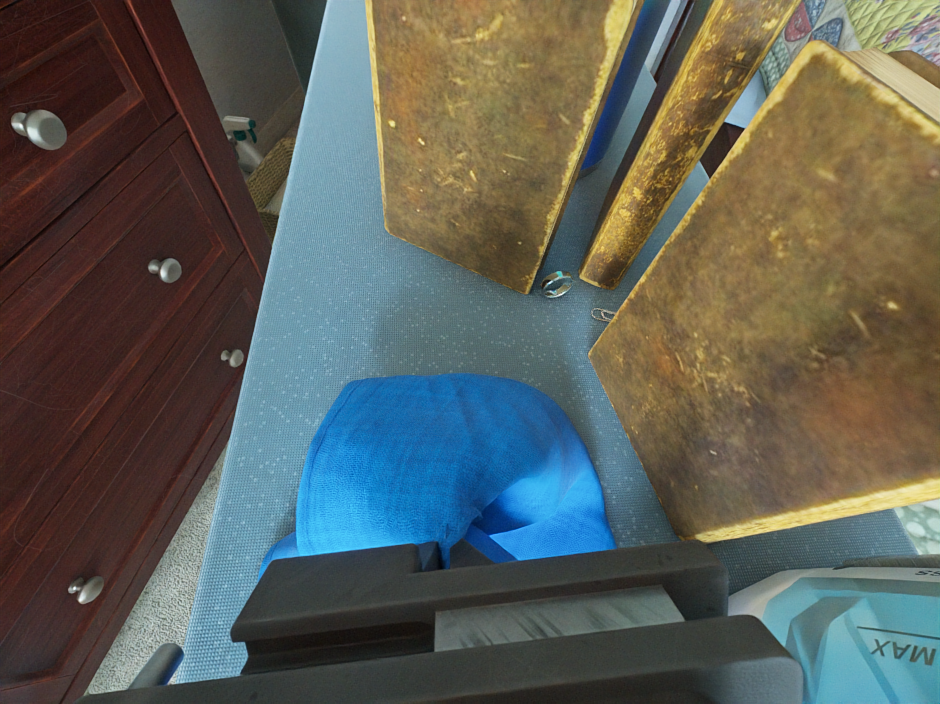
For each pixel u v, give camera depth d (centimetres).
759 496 16.1
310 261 28.6
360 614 7.3
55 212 43.9
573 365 26.2
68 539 55.9
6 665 52.7
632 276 30.6
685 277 17.5
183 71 53.8
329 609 7.3
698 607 7.5
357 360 25.0
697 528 19.8
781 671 5.7
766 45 16.5
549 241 27.6
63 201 44.4
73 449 53.2
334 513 15.9
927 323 10.3
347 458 16.5
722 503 18.0
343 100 38.7
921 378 10.6
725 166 14.8
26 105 39.7
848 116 11.0
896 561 16.5
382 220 31.2
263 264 83.0
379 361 25.1
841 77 11.0
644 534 21.4
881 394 11.5
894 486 11.7
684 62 18.2
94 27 43.2
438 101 20.7
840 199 11.6
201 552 85.4
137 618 79.0
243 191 71.4
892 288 10.9
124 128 48.8
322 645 7.8
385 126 23.4
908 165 10.1
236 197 70.1
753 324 14.9
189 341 68.6
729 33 16.6
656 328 19.9
